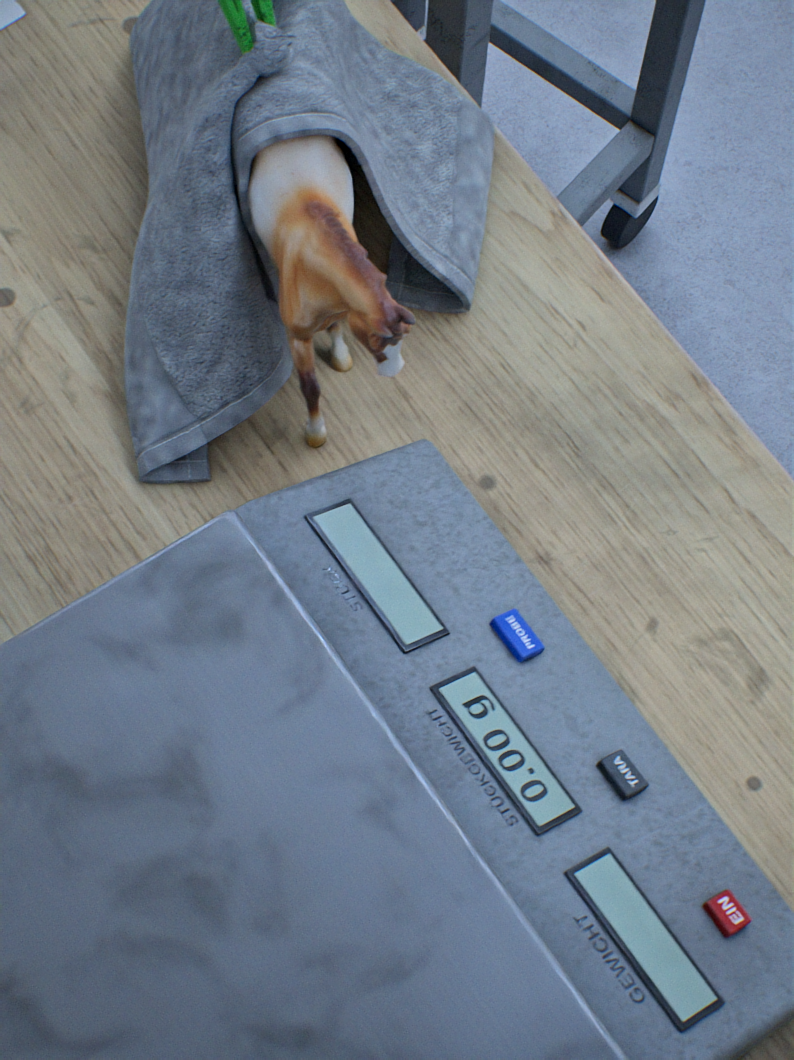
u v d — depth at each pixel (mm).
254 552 874
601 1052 789
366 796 830
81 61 1115
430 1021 792
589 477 1017
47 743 835
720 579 996
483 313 1055
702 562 999
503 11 2006
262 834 822
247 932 805
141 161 1088
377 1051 787
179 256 972
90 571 987
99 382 1031
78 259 1062
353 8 1136
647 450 1024
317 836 822
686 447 1026
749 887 885
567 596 989
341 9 1032
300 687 849
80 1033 787
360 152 956
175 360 987
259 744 838
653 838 882
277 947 803
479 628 917
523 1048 789
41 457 1013
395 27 1131
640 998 829
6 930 803
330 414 1028
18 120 1097
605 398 1036
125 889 811
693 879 876
